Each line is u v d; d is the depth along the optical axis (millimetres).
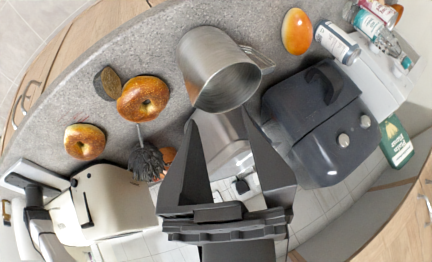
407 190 249
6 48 390
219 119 323
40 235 172
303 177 408
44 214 247
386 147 363
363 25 235
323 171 317
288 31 259
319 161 325
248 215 91
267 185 91
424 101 352
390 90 274
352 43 235
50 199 404
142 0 314
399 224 211
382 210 300
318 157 327
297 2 228
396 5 234
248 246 92
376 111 354
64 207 389
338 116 328
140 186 485
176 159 128
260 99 486
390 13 179
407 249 163
